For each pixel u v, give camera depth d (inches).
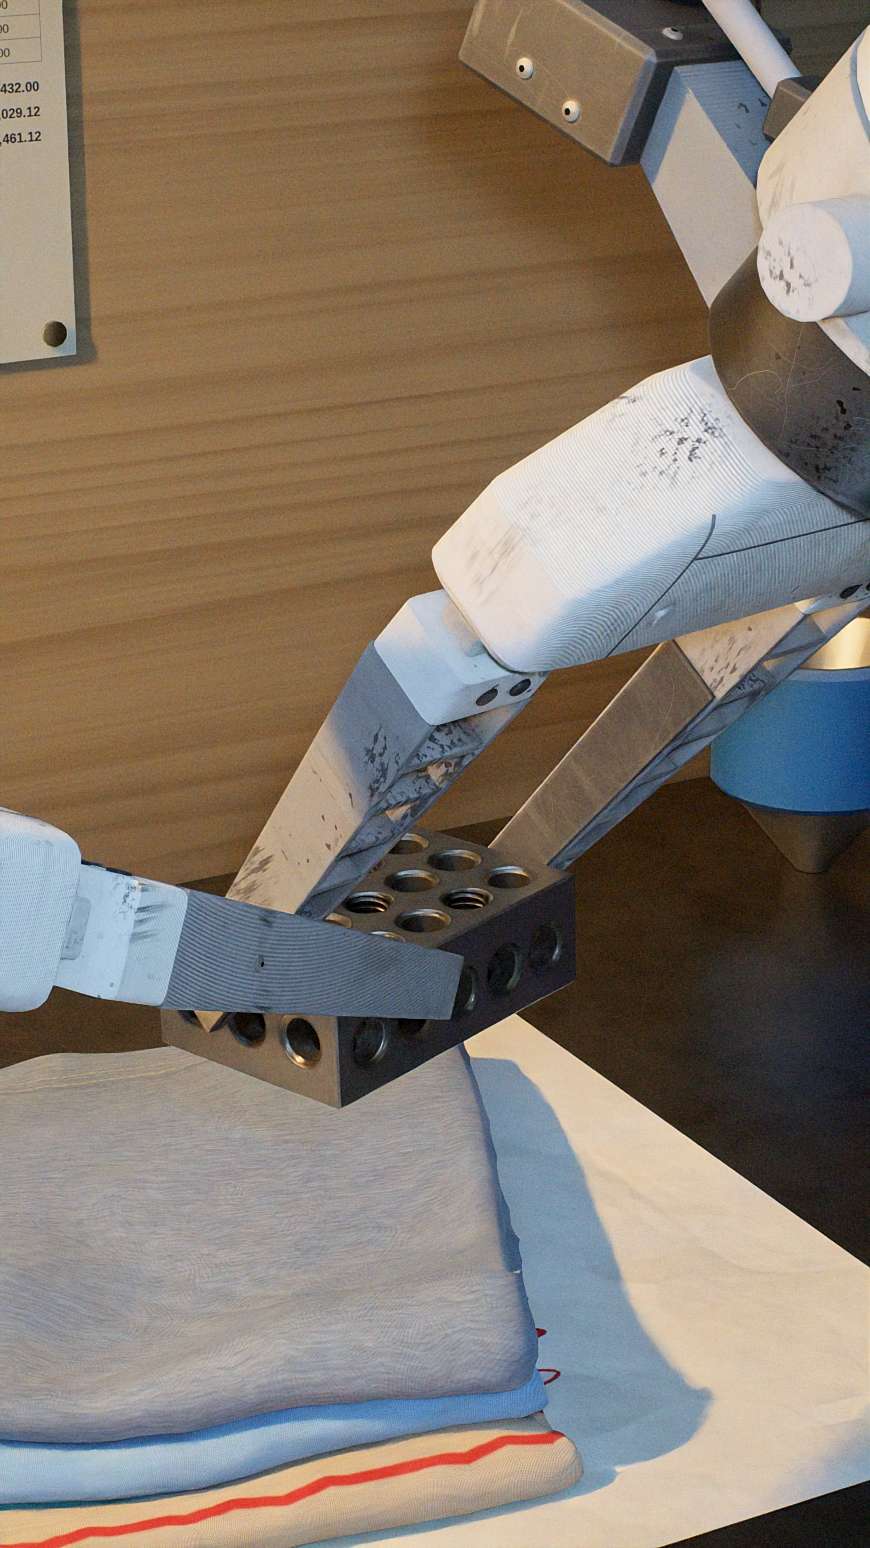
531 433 47.42
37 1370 31.19
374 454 46.24
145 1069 38.94
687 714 26.67
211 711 46.16
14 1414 30.38
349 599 46.74
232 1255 33.95
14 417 43.36
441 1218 34.05
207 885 46.13
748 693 26.85
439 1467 30.82
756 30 22.84
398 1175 35.25
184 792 46.33
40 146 42.34
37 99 42.13
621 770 27.29
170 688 45.73
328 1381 30.72
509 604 22.08
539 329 46.97
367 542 46.60
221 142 43.67
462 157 45.53
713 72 23.00
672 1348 33.99
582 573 21.85
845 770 44.71
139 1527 29.92
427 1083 37.13
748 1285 35.24
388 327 45.74
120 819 45.95
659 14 23.19
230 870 47.09
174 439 44.62
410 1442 31.14
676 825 48.30
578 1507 31.20
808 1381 33.36
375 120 44.70
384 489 46.48
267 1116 36.68
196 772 46.33
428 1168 35.27
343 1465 30.75
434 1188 34.78
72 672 44.90
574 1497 31.36
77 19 42.16
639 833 47.99
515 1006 27.61
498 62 23.46
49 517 44.04
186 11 42.87
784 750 44.71
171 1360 31.15
